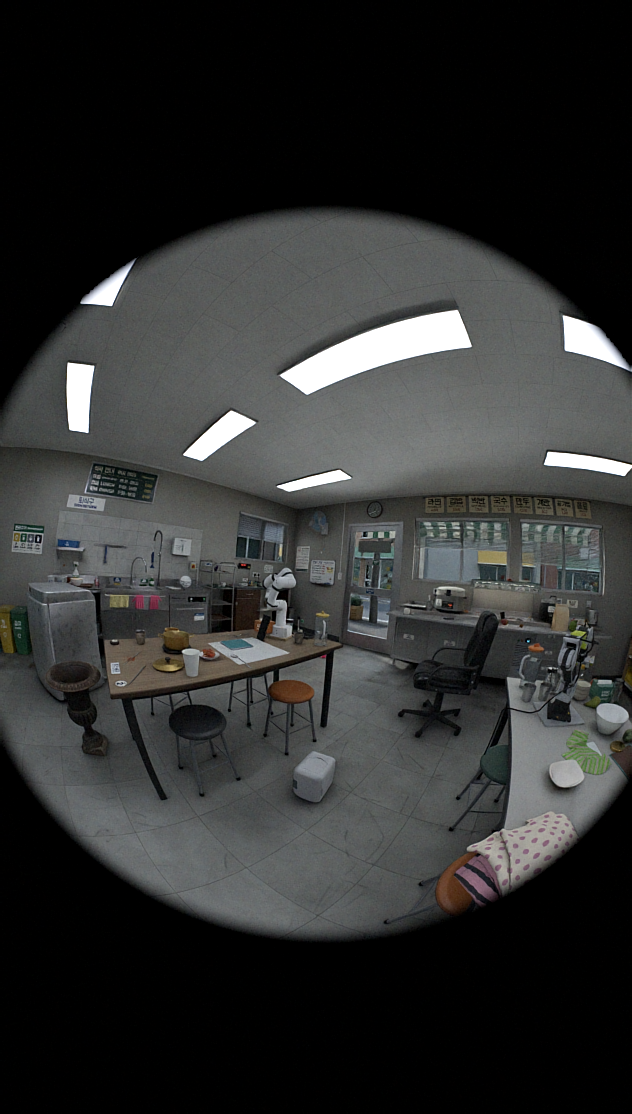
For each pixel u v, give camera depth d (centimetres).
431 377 121.7
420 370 117.5
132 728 65.1
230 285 48.7
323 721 177.7
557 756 33.4
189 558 355.0
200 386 138.8
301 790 94.7
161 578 317.5
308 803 92.4
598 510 177.3
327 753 142.7
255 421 200.0
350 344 102.4
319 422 205.7
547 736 45.7
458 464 246.2
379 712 205.5
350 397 163.2
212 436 222.4
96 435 160.0
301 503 506.7
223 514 400.0
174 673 93.0
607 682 47.7
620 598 148.9
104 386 93.4
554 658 190.3
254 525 458.6
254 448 263.0
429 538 364.9
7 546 93.6
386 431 209.3
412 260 29.9
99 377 79.6
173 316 58.8
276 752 138.0
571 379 55.1
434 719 176.1
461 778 102.0
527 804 22.2
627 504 130.1
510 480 244.9
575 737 36.2
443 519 347.8
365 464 293.5
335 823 77.6
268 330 91.2
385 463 282.8
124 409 137.3
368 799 96.4
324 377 137.9
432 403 151.6
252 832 64.4
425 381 127.8
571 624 169.2
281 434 230.9
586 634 53.0
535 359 61.9
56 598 103.2
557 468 170.3
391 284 50.7
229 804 80.8
